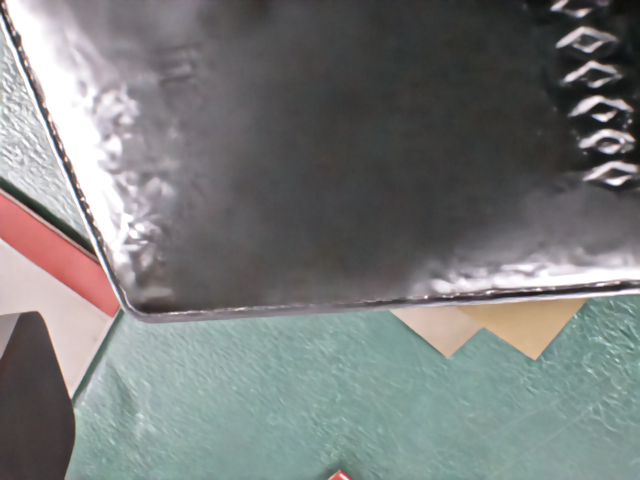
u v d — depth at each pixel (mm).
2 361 146
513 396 258
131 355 289
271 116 229
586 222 221
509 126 215
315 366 272
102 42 233
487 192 224
